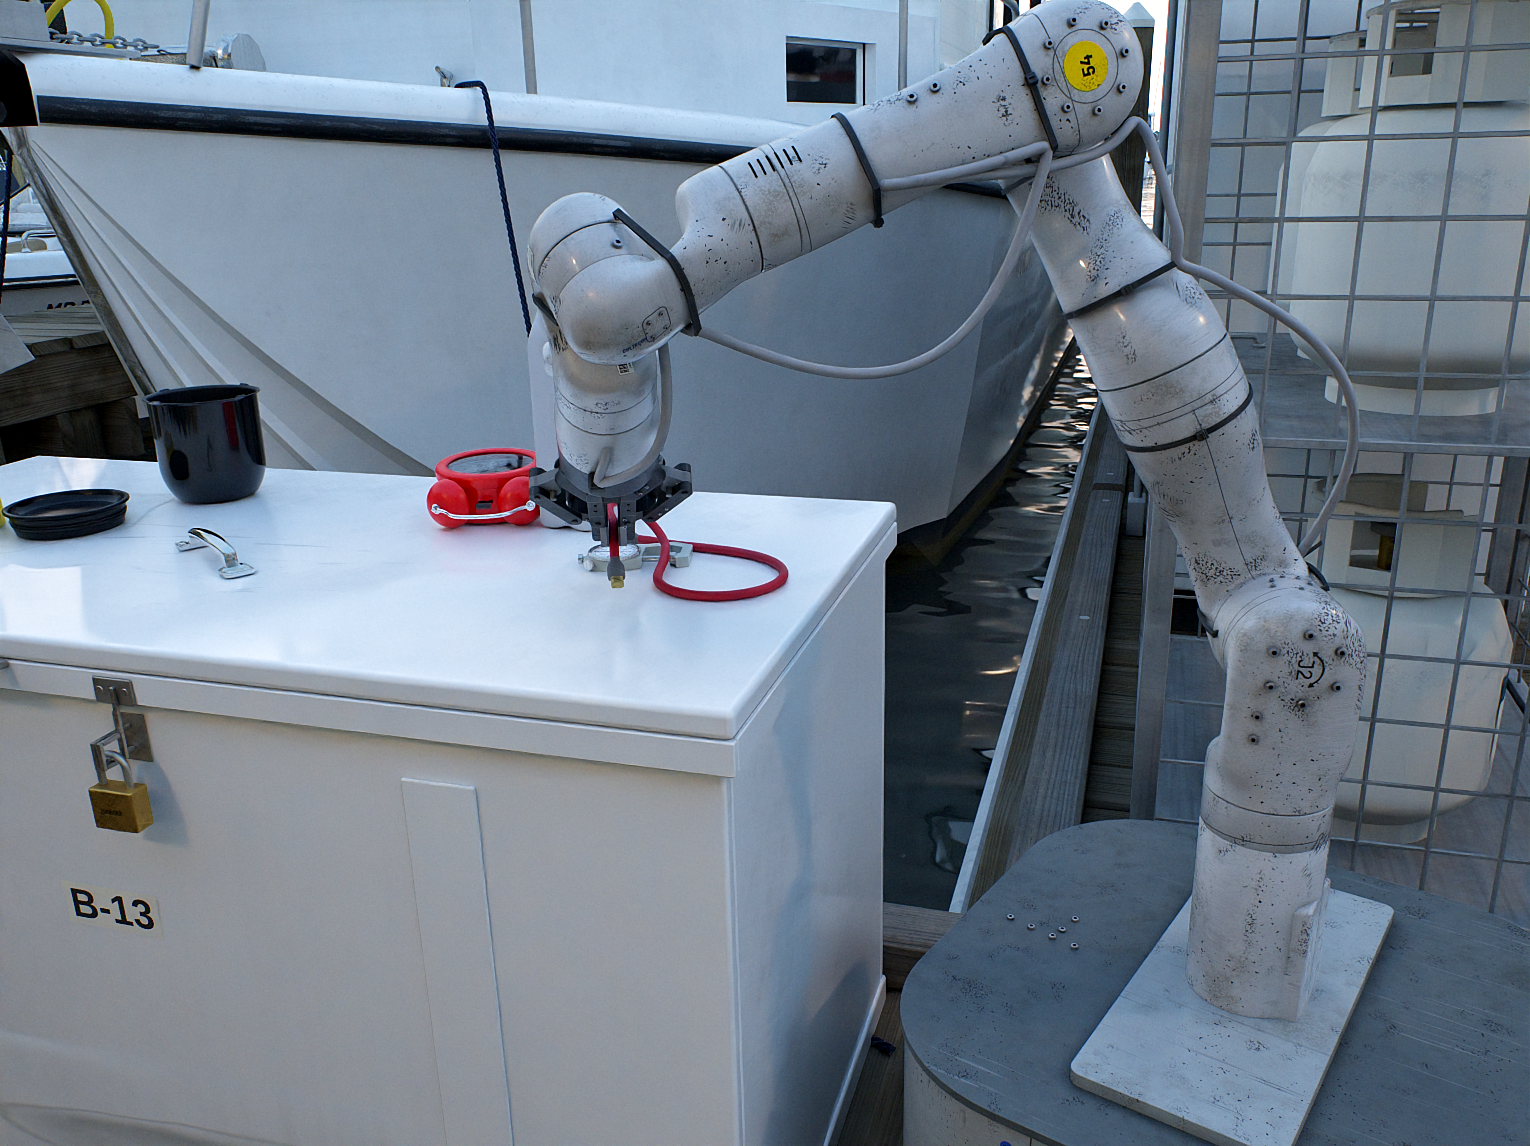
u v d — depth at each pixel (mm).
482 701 845
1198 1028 934
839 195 748
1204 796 939
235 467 1310
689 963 875
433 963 941
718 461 3078
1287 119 2191
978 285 3604
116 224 2091
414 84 2419
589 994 911
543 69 2506
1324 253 1467
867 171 741
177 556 1143
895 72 3366
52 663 957
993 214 3550
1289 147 1296
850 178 746
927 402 3596
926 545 3898
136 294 2170
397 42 2403
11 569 1117
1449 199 1270
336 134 2150
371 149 2211
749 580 1040
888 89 3357
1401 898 1108
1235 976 940
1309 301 1502
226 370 2312
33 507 1256
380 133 2187
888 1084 1326
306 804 934
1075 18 743
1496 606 1560
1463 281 1372
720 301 2852
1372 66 1437
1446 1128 847
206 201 2137
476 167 2327
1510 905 1508
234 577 1080
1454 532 1513
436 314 2455
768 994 965
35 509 1255
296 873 959
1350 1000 961
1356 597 1565
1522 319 1384
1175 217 796
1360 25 2117
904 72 3069
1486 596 1373
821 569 1064
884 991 1444
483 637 928
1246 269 2284
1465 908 1091
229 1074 1052
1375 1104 870
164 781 970
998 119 748
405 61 2410
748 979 908
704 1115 914
